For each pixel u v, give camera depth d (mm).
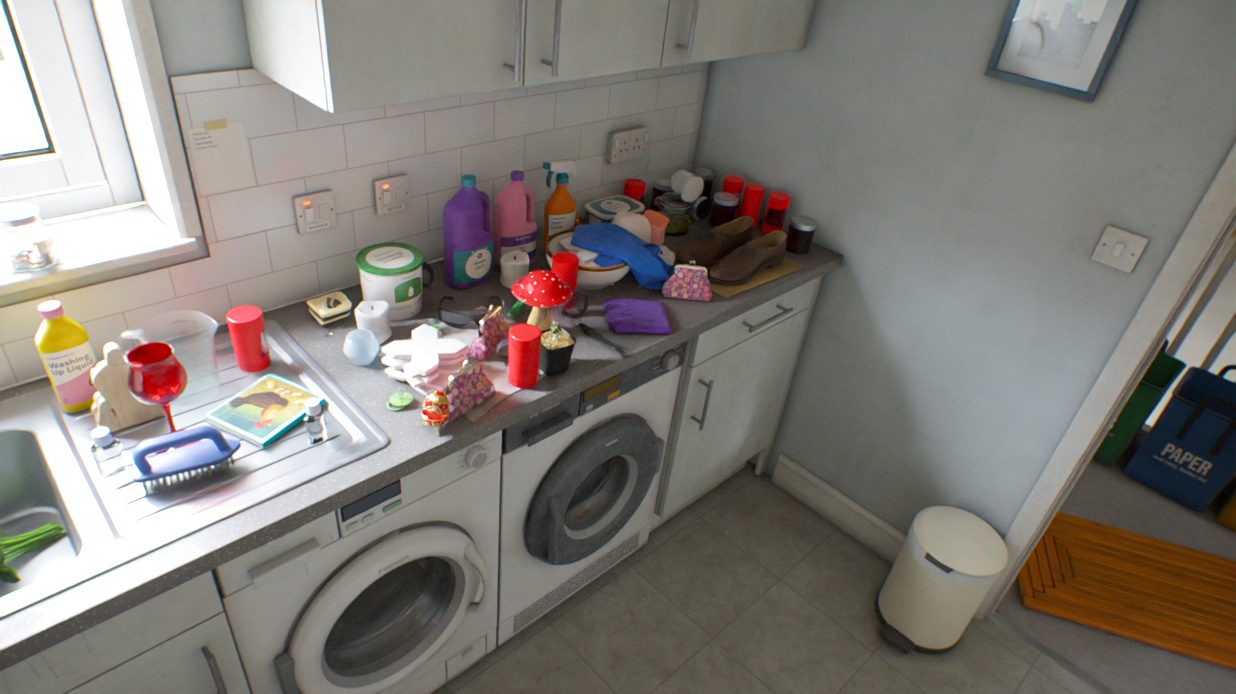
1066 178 1679
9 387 1355
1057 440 1890
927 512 2071
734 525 2472
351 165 1625
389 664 1641
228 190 1467
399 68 1250
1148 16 1475
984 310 1918
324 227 1637
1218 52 1415
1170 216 1558
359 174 1648
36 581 1229
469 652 1885
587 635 2073
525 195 1844
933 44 1794
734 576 2293
